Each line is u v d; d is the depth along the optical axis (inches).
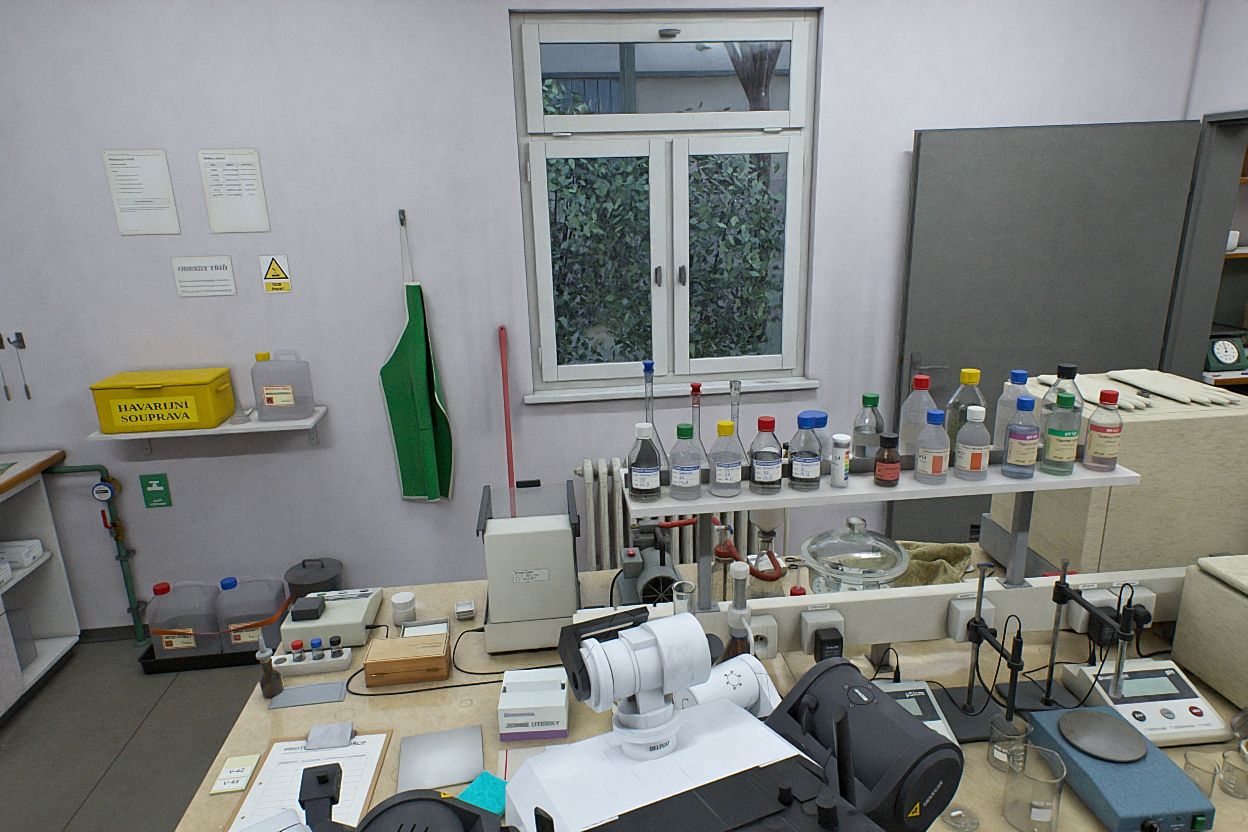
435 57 117.48
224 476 131.09
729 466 58.96
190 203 119.22
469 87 119.10
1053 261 131.38
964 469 61.69
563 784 27.43
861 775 29.64
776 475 59.56
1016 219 128.95
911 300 131.30
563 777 27.86
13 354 122.32
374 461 133.25
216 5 112.66
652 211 128.86
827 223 130.86
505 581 69.48
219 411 120.72
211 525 133.12
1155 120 132.42
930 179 126.06
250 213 120.37
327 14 114.44
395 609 76.78
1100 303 134.04
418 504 136.22
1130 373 81.20
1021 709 61.91
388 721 63.63
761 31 123.28
